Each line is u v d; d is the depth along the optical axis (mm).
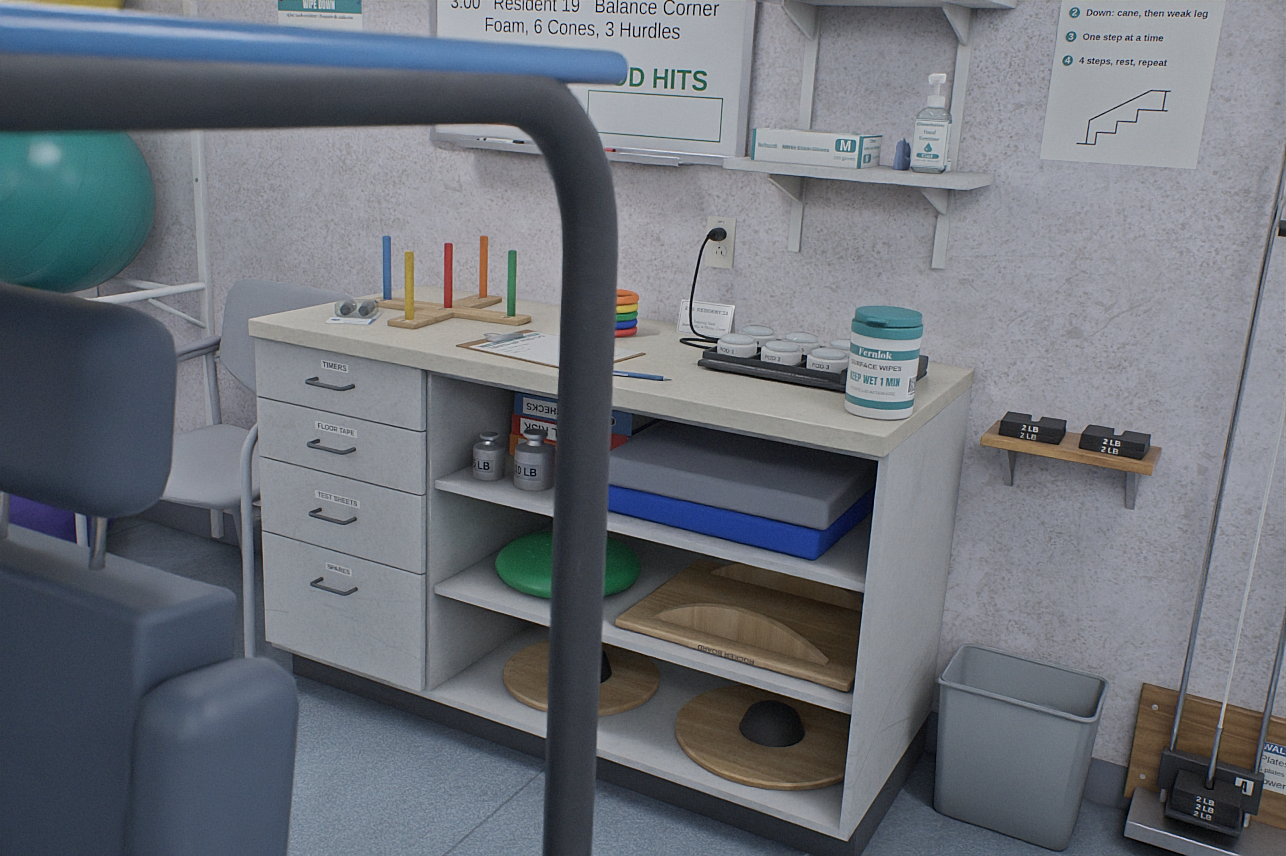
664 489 2380
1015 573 2633
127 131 548
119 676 936
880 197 2589
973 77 2448
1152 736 2551
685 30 2699
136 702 932
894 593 2296
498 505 2843
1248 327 2269
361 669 2785
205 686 909
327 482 2705
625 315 2682
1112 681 2587
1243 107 2241
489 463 2600
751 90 2666
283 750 956
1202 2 2234
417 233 3185
